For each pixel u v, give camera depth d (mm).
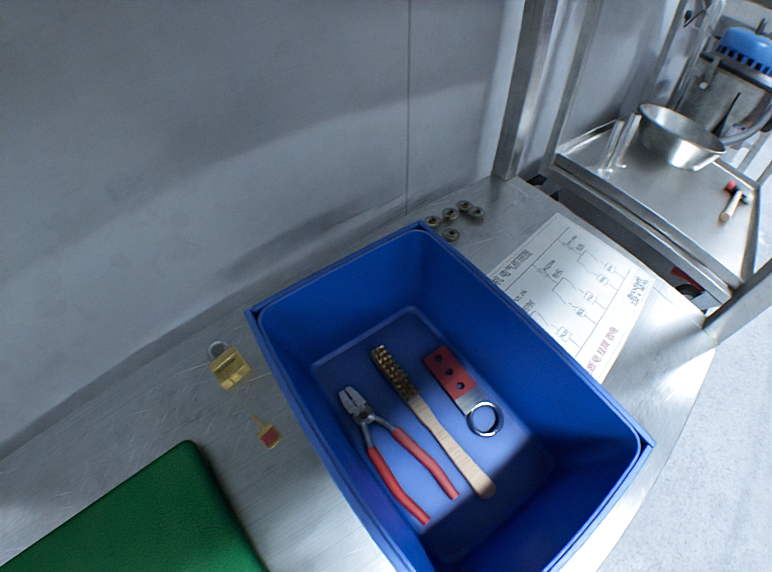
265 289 501
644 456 176
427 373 345
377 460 278
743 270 486
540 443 289
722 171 772
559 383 240
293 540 241
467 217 510
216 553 209
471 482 266
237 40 243
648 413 302
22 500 217
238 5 219
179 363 352
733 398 472
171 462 257
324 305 305
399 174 526
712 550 310
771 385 473
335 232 522
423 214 514
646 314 388
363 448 295
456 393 323
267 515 254
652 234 552
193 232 353
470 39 408
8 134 153
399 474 279
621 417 195
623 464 181
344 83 351
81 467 258
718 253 517
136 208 284
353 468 215
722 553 301
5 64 123
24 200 192
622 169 703
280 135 348
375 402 325
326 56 312
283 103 322
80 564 178
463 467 275
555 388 246
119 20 165
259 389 336
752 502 339
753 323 583
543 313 393
